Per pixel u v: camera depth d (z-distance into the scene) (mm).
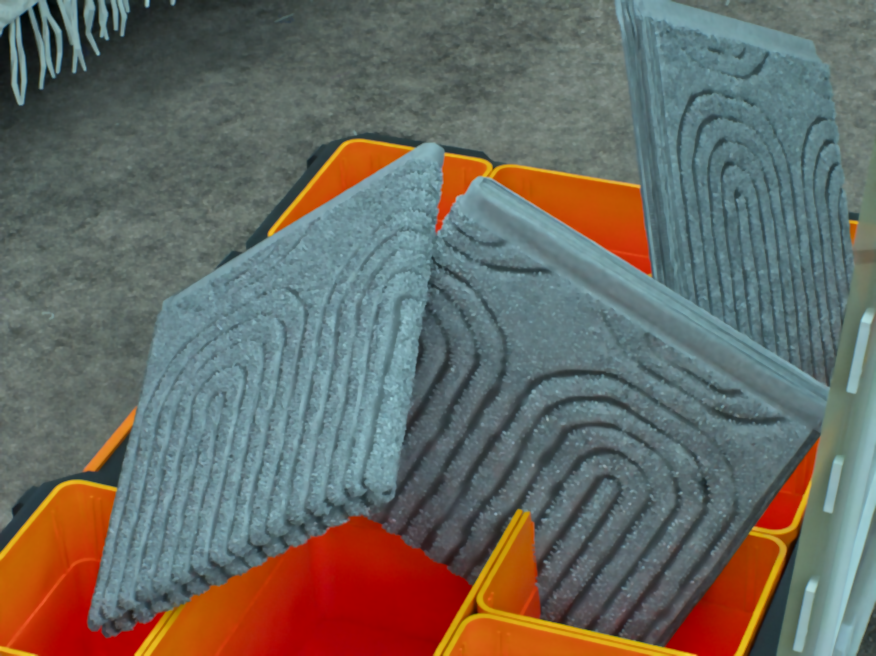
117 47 1529
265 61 1508
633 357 924
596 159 1396
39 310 1282
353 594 1049
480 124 1434
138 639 1029
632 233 1197
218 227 1346
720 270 1044
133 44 1532
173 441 964
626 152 1402
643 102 1030
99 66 1509
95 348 1251
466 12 1555
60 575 1008
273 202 1367
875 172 649
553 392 944
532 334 934
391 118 1443
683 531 955
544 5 1560
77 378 1229
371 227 944
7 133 1442
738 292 1050
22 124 1450
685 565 962
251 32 1541
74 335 1262
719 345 906
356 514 865
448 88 1472
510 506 979
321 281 948
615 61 1494
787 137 1108
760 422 918
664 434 936
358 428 871
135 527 952
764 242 1077
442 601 1033
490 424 962
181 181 1389
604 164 1391
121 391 1219
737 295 1050
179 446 960
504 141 1416
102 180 1393
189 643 943
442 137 1422
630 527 963
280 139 1426
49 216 1362
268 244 1008
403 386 879
